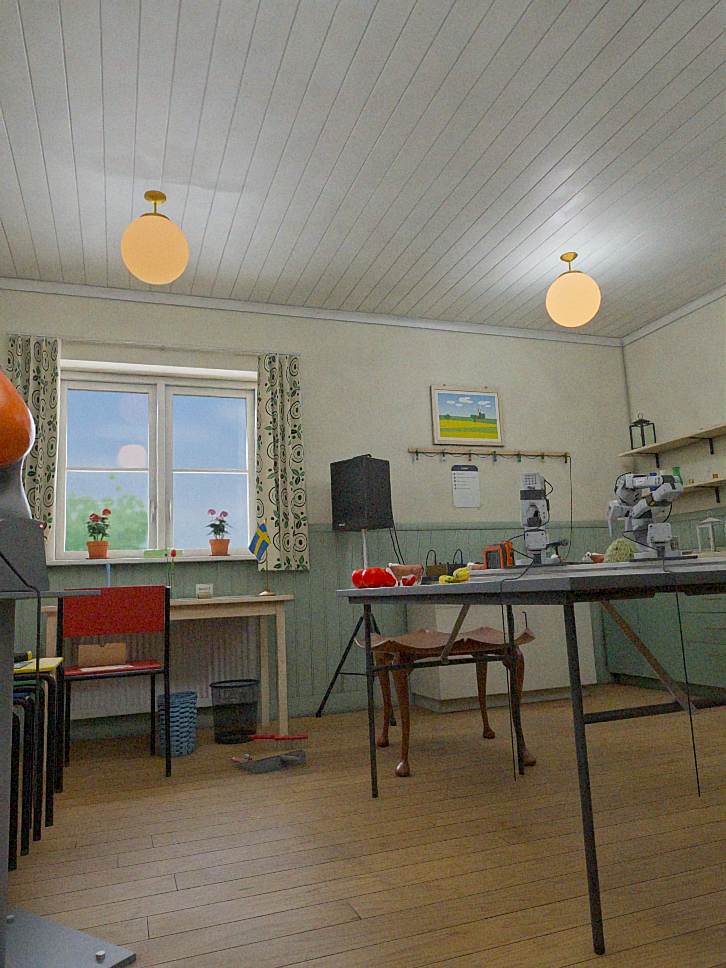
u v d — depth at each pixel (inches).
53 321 158.78
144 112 104.87
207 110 105.08
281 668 138.17
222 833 85.22
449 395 190.64
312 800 97.07
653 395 202.53
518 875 68.81
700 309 186.38
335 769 113.50
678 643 169.10
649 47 96.77
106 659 125.53
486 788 98.84
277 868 73.47
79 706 144.88
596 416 207.38
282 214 134.76
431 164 121.12
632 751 116.03
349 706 167.68
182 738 129.06
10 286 156.36
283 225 138.79
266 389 169.29
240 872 72.87
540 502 72.61
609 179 128.22
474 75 100.50
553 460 199.62
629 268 165.38
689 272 169.12
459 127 111.72
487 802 92.44
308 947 56.74
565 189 130.80
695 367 187.86
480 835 80.34
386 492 166.41
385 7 88.05
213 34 90.99
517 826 82.74
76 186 122.73
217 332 171.58
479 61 97.86
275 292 169.28
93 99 101.66
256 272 158.36
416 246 149.86
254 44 92.95
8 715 56.67
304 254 151.04
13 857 76.69
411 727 145.01
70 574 151.55
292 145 114.21
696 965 51.43
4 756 55.84
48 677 80.62
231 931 60.08
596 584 52.13
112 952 56.47
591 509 201.44
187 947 57.68
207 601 133.82
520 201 134.17
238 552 174.30
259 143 113.31
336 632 169.76
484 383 195.77
